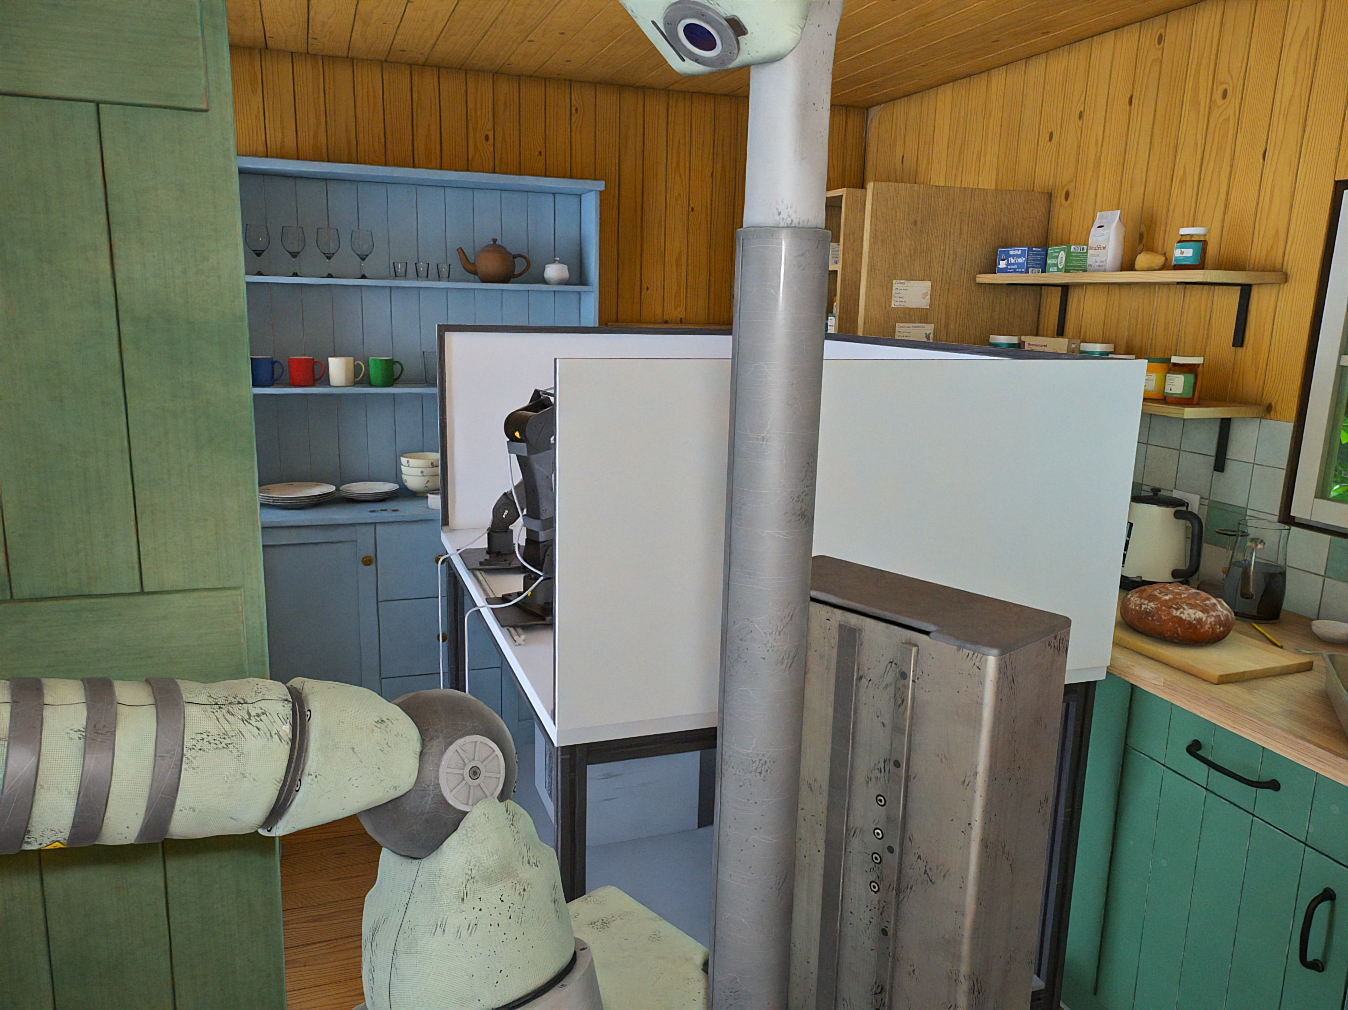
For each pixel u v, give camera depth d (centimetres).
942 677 62.8
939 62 316.9
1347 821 161.9
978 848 62.8
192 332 106.2
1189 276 227.0
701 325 389.3
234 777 62.2
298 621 321.0
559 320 368.9
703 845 256.0
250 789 62.7
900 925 67.6
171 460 108.2
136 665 109.6
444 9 271.6
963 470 174.1
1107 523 187.0
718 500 159.9
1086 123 287.2
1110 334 281.9
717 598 163.5
